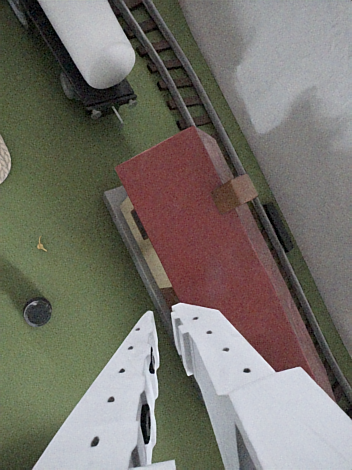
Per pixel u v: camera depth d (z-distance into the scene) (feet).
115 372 0.248
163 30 0.948
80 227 0.682
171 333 0.700
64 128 0.721
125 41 0.592
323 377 0.557
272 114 0.991
